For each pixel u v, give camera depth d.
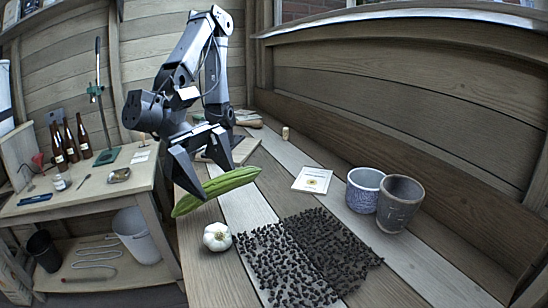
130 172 0.767
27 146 0.613
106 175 0.734
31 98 0.659
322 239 0.355
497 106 0.269
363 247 0.327
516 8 0.119
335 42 0.667
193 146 0.399
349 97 0.673
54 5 0.439
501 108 0.261
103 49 0.844
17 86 0.539
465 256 0.274
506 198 0.230
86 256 0.903
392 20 0.402
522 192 0.232
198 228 0.383
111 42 0.824
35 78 0.638
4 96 0.397
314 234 0.360
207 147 0.437
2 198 0.405
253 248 0.332
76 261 0.837
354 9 0.408
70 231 1.039
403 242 0.338
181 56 0.409
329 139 0.701
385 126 0.563
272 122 1.002
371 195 0.390
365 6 0.378
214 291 0.262
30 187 0.559
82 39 0.747
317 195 0.487
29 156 0.628
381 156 0.510
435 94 0.401
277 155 0.680
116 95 0.949
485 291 0.195
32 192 0.530
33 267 0.642
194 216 0.414
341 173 0.576
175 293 0.979
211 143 0.426
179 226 0.383
